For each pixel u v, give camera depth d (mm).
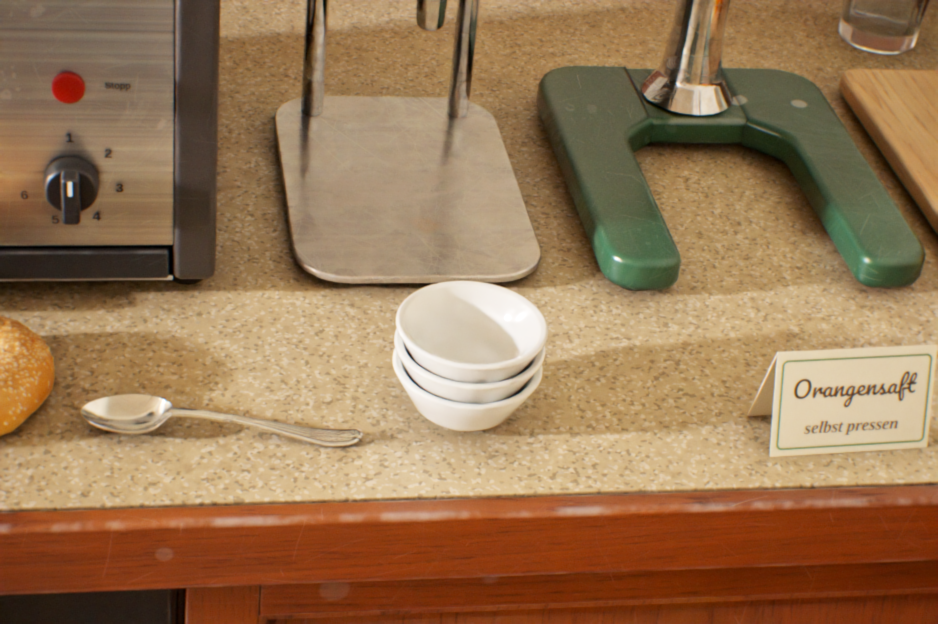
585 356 966
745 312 1016
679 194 1118
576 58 1261
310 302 984
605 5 1338
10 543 819
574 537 870
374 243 1018
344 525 843
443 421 888
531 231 1045
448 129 1136
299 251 1004
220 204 1058
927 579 955
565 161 1100
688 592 933
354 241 1018
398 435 895
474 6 1107
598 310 1003
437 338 910
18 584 833
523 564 875
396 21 1283
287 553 848
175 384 912
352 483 862
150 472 855
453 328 916
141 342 939
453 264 1008
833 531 894
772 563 900
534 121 1179
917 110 1203
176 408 875
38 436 869
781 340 996
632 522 870
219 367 928
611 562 883
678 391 948
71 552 827
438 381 866
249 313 970
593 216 1039
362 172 1082
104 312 958
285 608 896
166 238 951
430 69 1226
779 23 1341
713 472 894
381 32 1266
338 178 1074
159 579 845
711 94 1155
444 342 910
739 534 886
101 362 922
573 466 888
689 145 1172
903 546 908
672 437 915
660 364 966
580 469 887
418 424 904
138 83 898
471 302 916
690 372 963
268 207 1061
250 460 869
